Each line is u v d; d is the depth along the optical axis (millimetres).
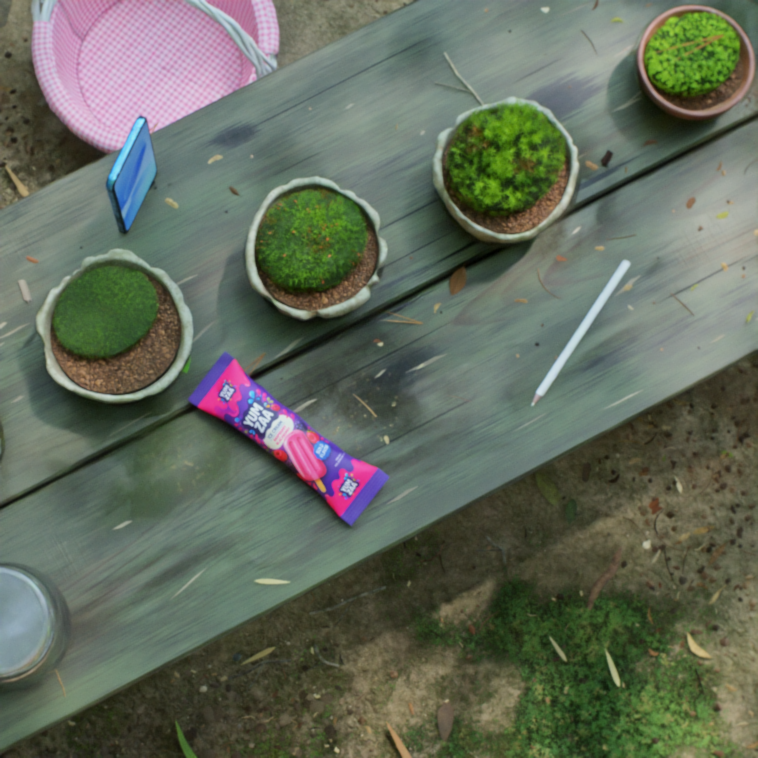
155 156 1800
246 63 2294
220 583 1731
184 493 1745
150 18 2322
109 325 1702
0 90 2338
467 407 1758
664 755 2198
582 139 1802
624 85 1811
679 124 1804
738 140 1802
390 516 1741
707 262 1781
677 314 1773
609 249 1784
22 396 1760
